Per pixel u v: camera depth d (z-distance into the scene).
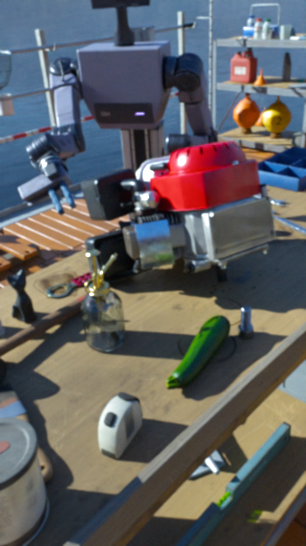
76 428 0.808
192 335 0.998
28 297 1.054
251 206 1.054
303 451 1.415
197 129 1.947
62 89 1.769
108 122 1.858
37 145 1.357
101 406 0.846
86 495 0.705
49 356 0.968
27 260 3.040
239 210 1.035
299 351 0.918
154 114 1.800
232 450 1.427
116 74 1.755
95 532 0.609
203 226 1.029
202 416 0.748
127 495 0.644
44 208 3.750
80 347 0.986
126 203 1.092
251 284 1.153
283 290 1.124
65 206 3.775
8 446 0.634
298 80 4.571
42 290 1.182
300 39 4.097
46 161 1.328
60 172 1.313
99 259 1.152
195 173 0.991
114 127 1.869
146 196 1.048
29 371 0.934
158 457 0.690
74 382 0.900
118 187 1.119
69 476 0.733
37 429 0.812
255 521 1.249
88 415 0.830
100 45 1.833
